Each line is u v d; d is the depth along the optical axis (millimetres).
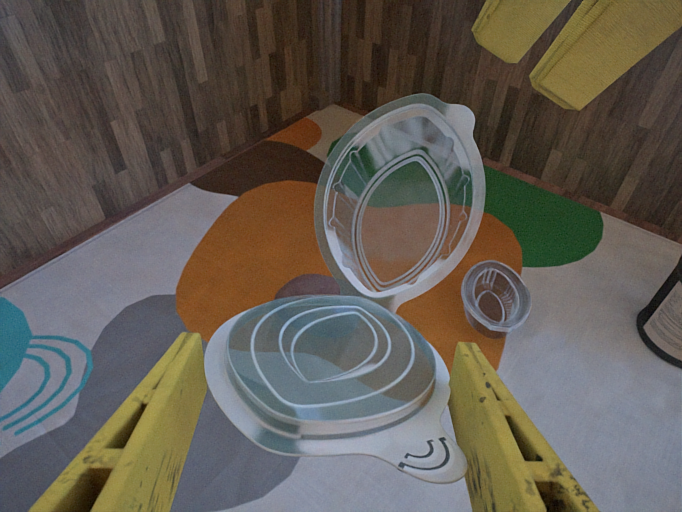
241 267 595
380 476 417
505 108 710
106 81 574
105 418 452
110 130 607
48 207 589
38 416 453
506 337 524
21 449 431
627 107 605
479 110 739
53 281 575
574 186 708
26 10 478
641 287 578
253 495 405
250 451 432
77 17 517
